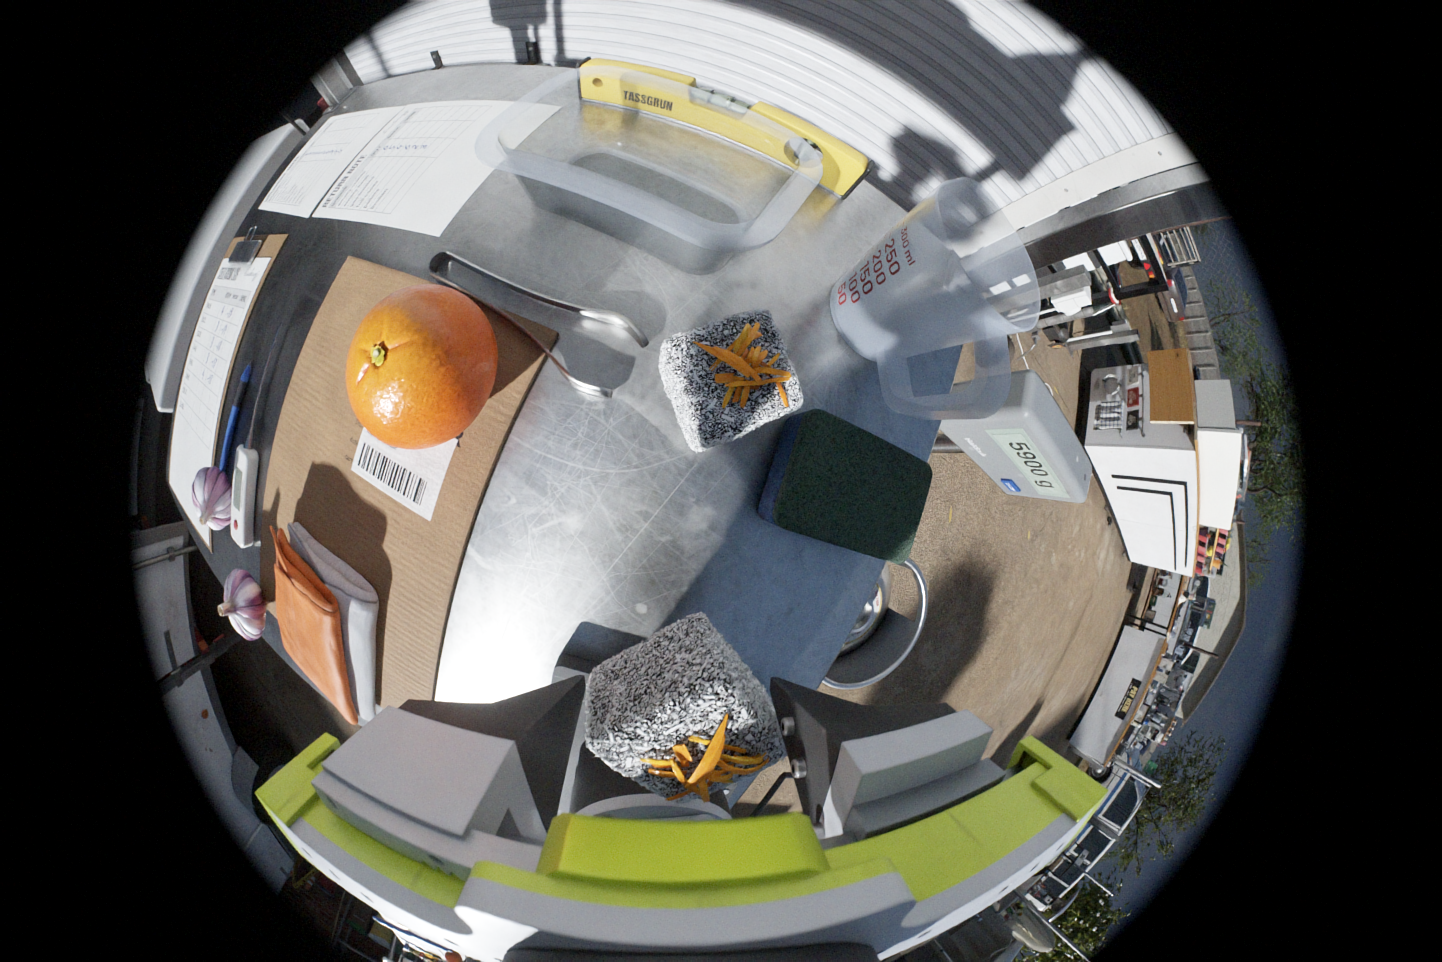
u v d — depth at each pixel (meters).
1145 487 1.159
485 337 0.123
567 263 0.167
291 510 0.132
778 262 0.193
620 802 0.127
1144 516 1.344
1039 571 1.527
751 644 0.217
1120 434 1.128
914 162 0.360
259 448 0.118
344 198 0.104
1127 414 1.088
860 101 0.286
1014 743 1.825
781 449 0.195
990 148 0.244
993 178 0.294
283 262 0.093
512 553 0.181
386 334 0.085
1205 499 0.713
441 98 0.104
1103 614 2.013
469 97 0.114
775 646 0.221
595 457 0.185
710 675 0.098
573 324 0.174
